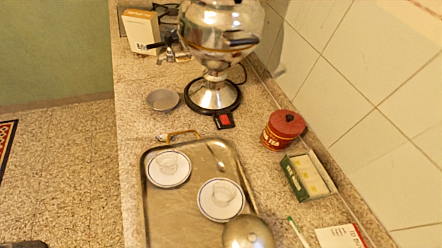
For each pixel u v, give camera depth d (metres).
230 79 0.859
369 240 0.520
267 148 0.658
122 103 0.745
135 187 0.565
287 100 0.724
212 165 0.616
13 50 1.351
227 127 0.695
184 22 0.486
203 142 0.658
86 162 1.508
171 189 0.566
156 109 0.700
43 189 1.375
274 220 0.535
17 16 1.206
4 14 1.182
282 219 0.538
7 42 1.303
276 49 0.738
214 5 0.438
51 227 1.244
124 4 1.203
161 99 0.765
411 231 0.432
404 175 0.421
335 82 0.531
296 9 0.605
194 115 0.731
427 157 0.377
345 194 0.566
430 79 0.349
